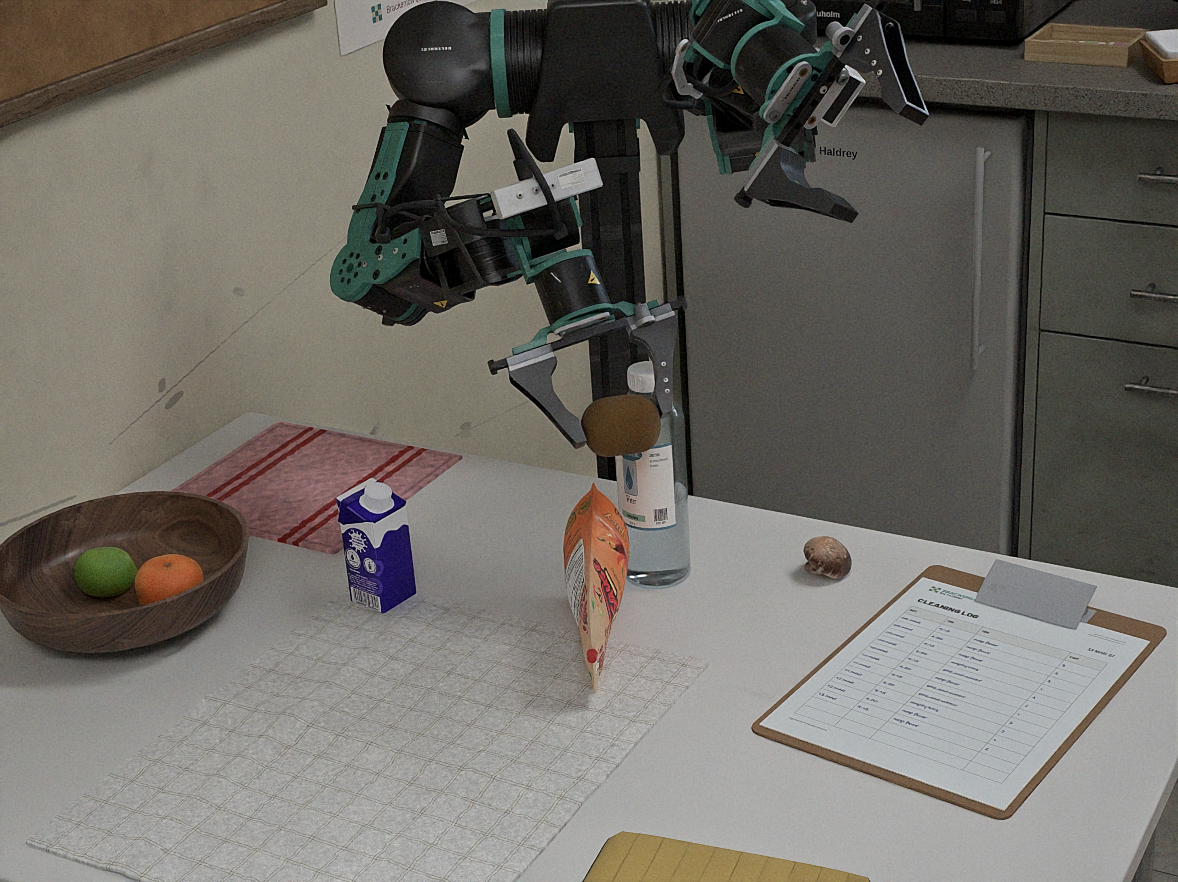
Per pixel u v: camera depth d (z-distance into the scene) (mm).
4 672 1680
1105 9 2957
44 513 1918
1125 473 2808
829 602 1699
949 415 2897
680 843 1387
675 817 1426
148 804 1479
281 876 1386
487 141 2545
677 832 1410
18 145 1809
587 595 1536
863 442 2992
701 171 2936
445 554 1828
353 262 1751
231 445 2089
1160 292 2668
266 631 1716
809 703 1546
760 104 1351
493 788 1465
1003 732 1491
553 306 1606
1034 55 2697
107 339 1959
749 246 2949
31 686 1656
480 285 1664
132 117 1940
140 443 2029
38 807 1490
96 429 1966
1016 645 1606
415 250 1690
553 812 1435
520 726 1543
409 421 2485
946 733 1495
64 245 1884
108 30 1868
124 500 1830
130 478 2024
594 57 1751
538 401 1618
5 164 1798
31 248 1845
